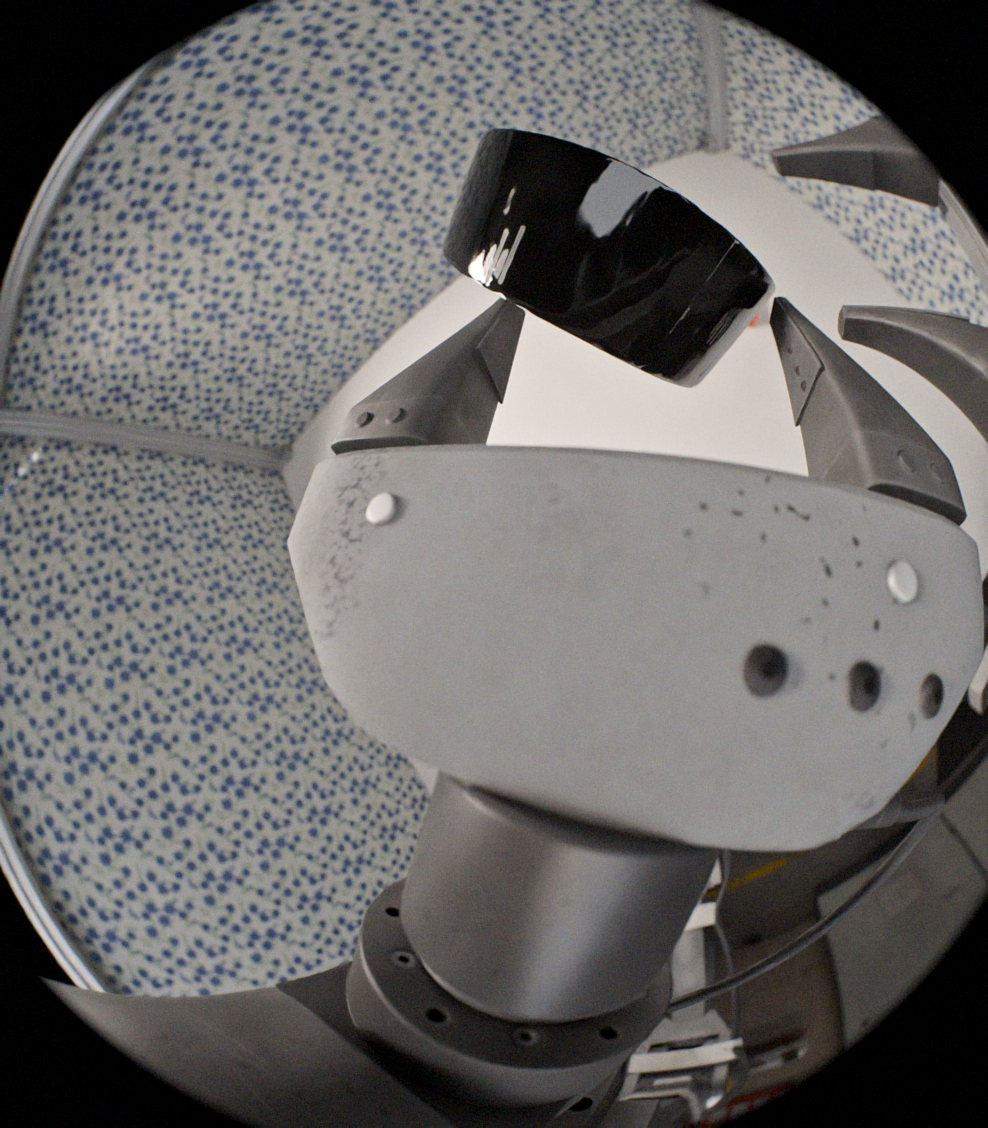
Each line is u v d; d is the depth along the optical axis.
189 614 0.404
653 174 0.355
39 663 0.174
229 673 0.419
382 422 0.076
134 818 0.198
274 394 0.559
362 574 0.054
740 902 0.948
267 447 0.670
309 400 0.628
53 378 0.198
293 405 0.613
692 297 0.063
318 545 0.061
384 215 0.347
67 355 0.196
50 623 0.205
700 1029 0.074
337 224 0.327
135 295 0.223
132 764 0.234
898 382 0.236
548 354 0.476
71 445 0.282
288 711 0.471
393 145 0.239
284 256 0.331
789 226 0.268
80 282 0.137
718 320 0.069
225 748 0.354
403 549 0.053
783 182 0.230
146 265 0.200
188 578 0.427
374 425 0.077
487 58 0.123
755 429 0.365
